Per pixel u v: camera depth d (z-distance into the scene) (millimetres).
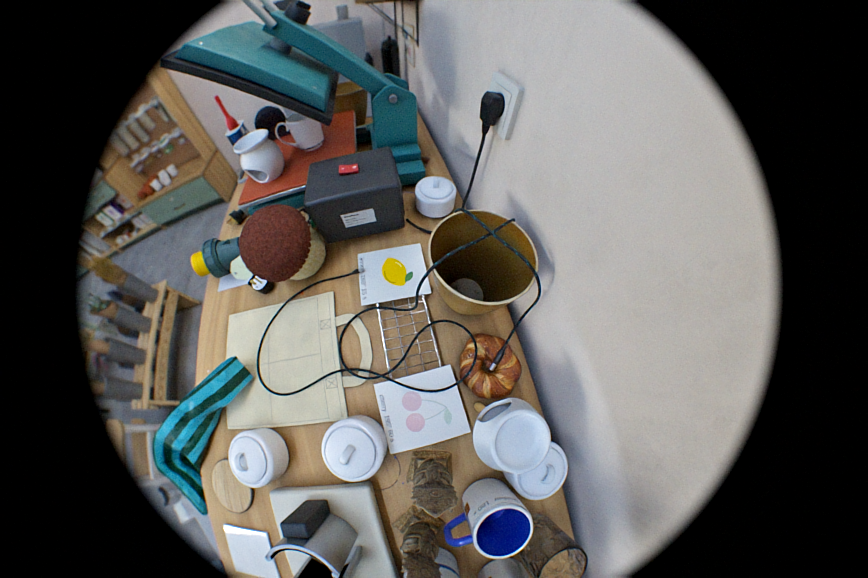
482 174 415
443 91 478
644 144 115
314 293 417
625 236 159
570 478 274
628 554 126
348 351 373
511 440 223
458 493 278
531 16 149
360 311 404
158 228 1513
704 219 88
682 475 99
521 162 282
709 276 92
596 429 220
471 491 261
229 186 1645
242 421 301
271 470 235
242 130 468
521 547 174
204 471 252
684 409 111
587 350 233
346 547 182
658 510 111
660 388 136
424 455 295
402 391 329
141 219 1346
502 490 241
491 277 392
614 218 166
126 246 1435
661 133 98
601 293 201
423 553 176
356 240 471
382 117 432
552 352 310
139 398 621
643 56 81
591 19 98
